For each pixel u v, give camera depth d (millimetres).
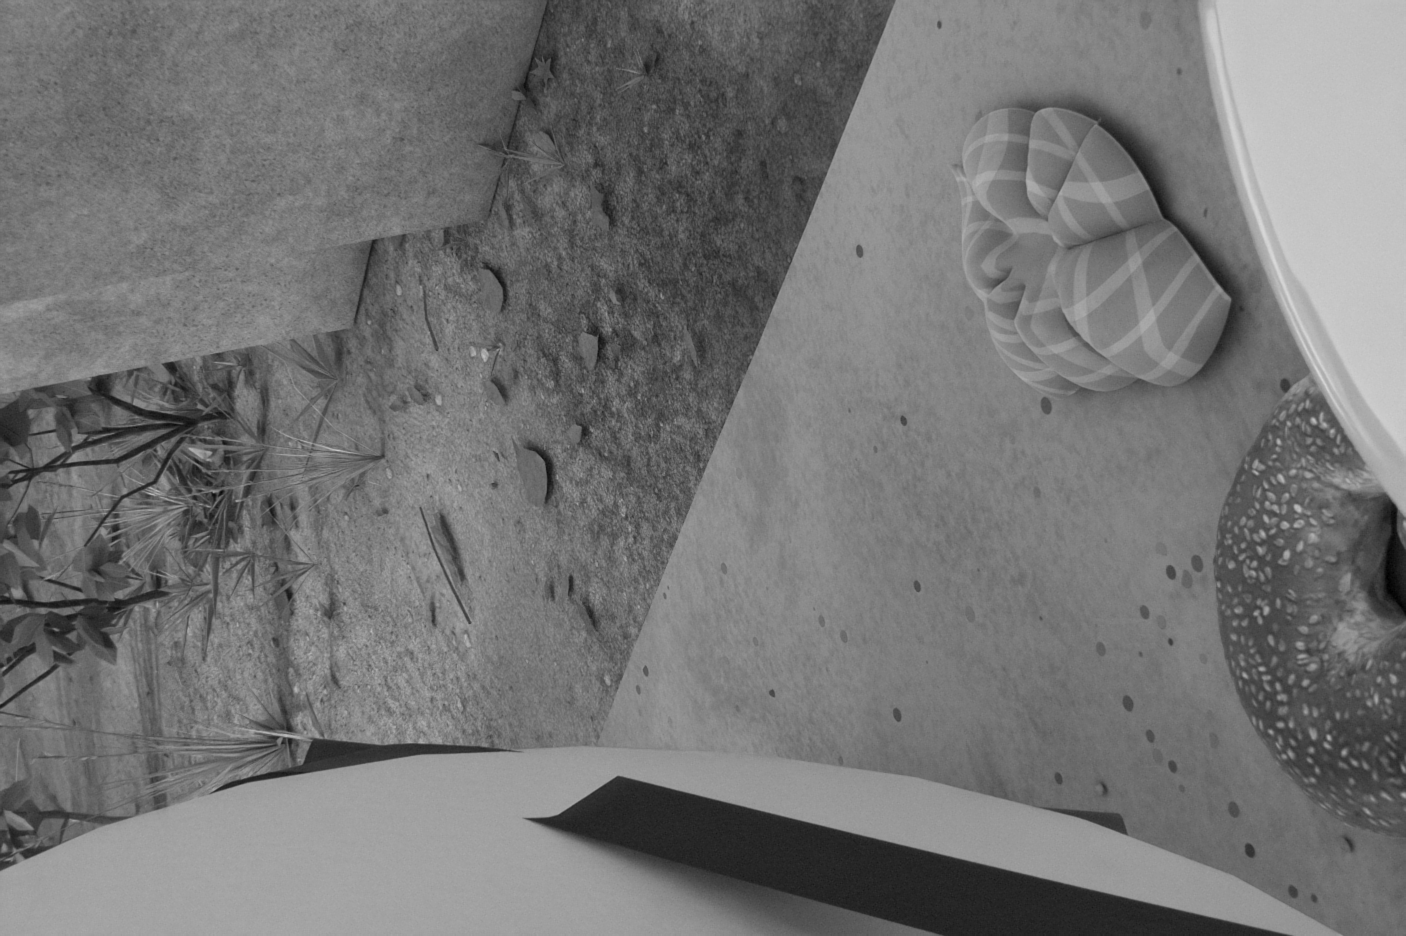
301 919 71
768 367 680
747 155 2197
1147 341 514
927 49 587
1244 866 543
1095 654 576
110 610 3941
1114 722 575
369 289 3003
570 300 2546
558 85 2473
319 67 2371
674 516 2448
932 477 620
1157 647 555
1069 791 595
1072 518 573
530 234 2592
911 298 613
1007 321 548
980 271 552
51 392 3128
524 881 72
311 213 2527
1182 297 510
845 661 673
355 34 2360
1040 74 551
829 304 647
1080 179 524
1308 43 313
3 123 2229
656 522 2485
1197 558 537
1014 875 67
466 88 2493
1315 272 321
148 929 72
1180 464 536
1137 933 61
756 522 701
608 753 84
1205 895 80
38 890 79
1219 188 507
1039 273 541
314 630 3420
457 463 2876
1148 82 520
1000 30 560
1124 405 549
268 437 3419
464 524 2894
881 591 651
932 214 598
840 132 2061
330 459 3232
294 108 2398
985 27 565
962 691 627
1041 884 66
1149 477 546
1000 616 607
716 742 747
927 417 617
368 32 2366
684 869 73
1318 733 468
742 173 2210
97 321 2831
